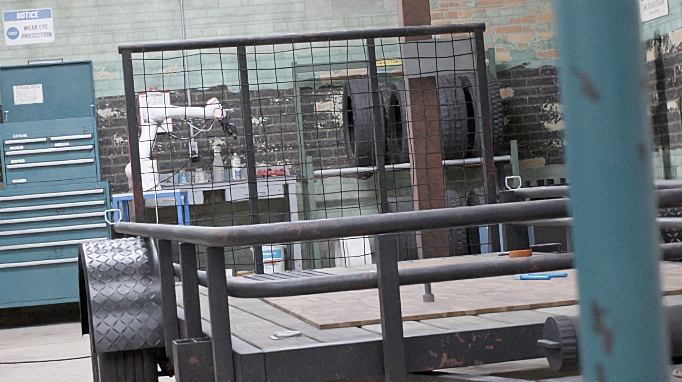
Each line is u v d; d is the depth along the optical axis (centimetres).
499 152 1090.0
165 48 617.6
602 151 57.7
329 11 1131.9
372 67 635.9
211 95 1119.7
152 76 1114.2
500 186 1128.7
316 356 317.4
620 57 57.7
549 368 610.0
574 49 58.1
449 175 1143.0
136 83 1112.7
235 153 1104.1
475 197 1094.3
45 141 1055.8
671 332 310.3
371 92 635.0
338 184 1132.0
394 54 1137.8
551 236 900.3
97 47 1109.2
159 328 457.5
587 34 57.7
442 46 642.2
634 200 57.8
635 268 57.7
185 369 349.6
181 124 1116.8
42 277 1053.1
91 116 1083.6
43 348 887.9
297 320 385.1
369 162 1075.5
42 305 1102.9
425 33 641.0
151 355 462.7
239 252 1121.7
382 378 342.2
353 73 1133.7
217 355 323.2
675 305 315.6
